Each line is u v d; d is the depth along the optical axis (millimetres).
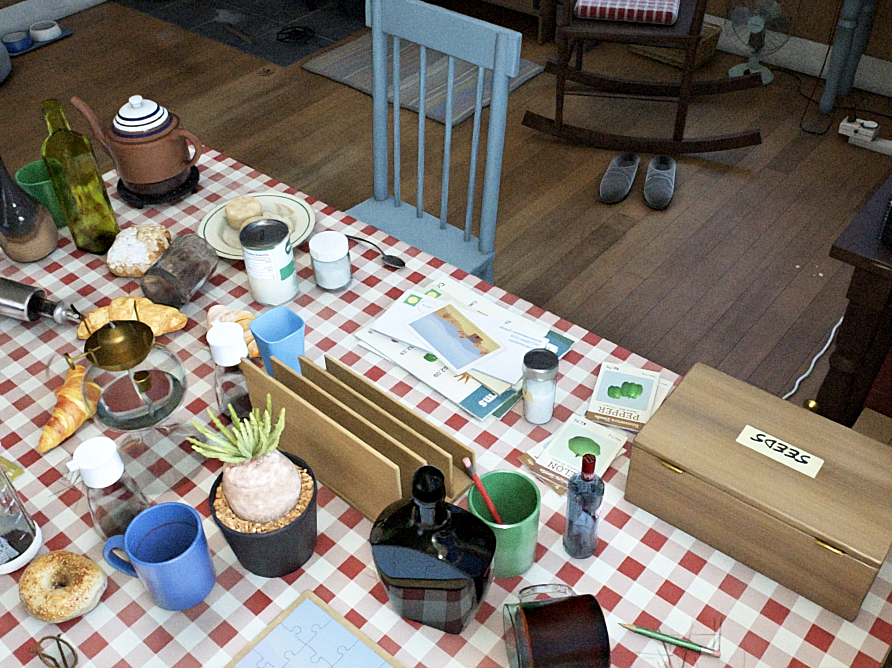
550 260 2690
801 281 2571
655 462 1020
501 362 1254
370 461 995
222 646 971
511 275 2644
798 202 2867
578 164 3087
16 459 1183
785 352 2356
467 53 1772
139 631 988
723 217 2821
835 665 927
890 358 2061
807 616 970
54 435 1185
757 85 3297
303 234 1509
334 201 2975
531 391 1163
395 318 1333
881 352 1922
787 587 995
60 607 977
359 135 3295
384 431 1122
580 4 2918
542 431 1184
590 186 2982
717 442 1013
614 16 2900
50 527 1098
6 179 1436
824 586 956
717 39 3581
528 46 3805
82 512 1113
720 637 956
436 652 956
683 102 2973
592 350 1296
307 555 1038
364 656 950
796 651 940
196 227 1569
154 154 1556
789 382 2274
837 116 3266
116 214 1609
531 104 3421
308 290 1425
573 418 1192
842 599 950
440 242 2017
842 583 937
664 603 989
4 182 1437
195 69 3767
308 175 3103
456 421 1203
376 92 1992
